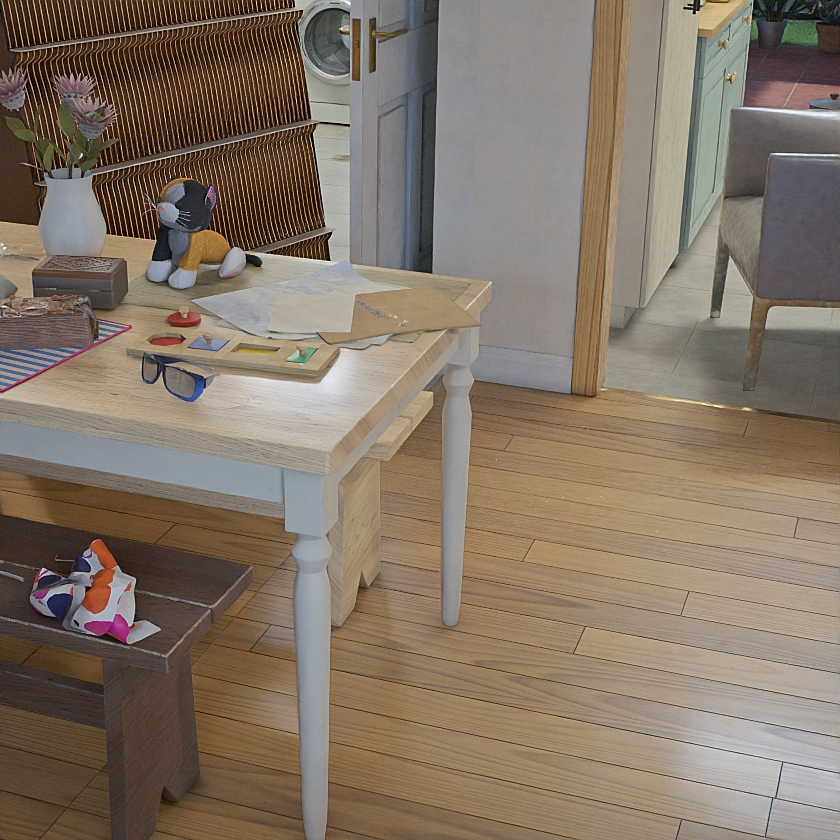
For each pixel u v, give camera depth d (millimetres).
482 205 4245
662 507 3684
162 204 2757
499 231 4258
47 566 2438
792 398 4361
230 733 2775
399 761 2706
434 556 3428
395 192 4431
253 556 3410
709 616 3202
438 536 3520
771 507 3695
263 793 2611
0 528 2558
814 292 4260
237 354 2459
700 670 3005
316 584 2274
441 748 2746
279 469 2228
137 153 3768
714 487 3795
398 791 2625
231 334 2546
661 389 4405
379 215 4340
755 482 3827
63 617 2203
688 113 5161
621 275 4818
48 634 2268
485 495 3727
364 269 2934
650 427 4142
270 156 4178
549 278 4262
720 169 6080
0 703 2846
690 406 4288
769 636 3130
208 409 2276
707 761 2722
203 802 2584
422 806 2587
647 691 2932
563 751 2744
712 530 3574
